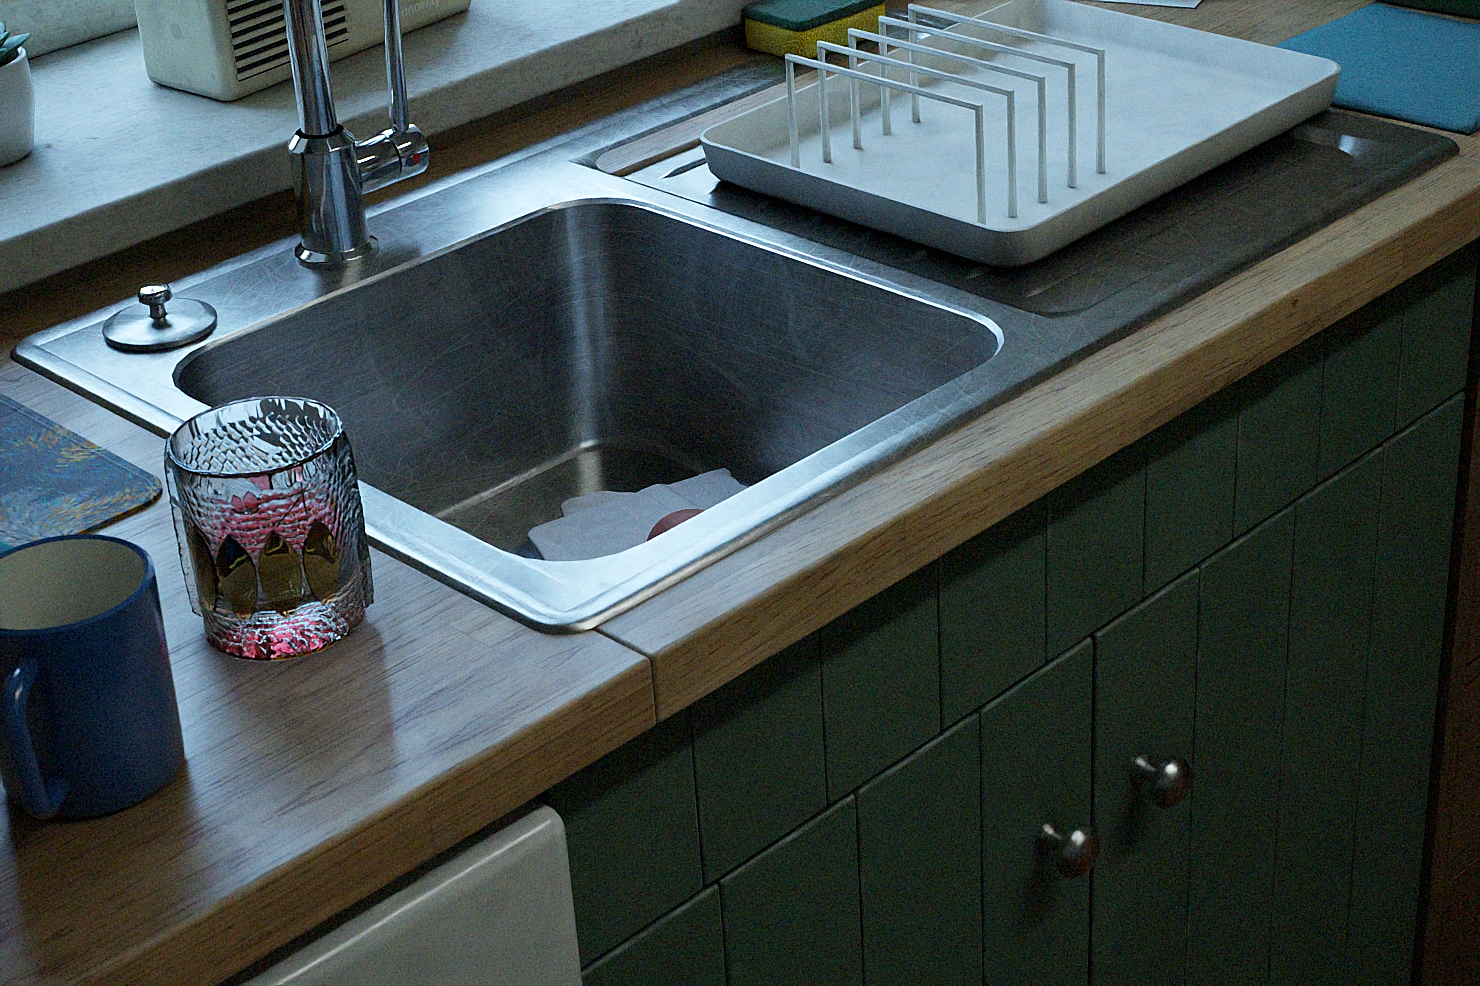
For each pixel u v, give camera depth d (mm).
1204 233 1534
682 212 1596
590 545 1525
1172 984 1681
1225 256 1486
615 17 1796
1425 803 1889
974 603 1371
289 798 1049
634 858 1227
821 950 1368
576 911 1207
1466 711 1874
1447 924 1975
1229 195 1586
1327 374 1577
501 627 1162
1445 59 1767
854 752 1333
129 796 1043
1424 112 1677
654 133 1734
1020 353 1384
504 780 1085
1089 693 1488
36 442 1355
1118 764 1538
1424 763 1865
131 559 1055
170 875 1006
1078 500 1415
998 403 1334
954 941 1464
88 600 1076
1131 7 1921
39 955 965
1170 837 1615
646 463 1664
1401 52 1785
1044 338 1400
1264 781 1687
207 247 1596
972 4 1950
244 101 1679
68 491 1302
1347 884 1833
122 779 1038
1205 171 1600
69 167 1585
